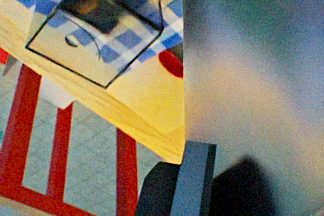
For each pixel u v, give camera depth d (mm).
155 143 565
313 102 72
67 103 1267
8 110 1620
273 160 76
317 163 66
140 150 1869
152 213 78
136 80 465
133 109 499
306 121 72
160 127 527
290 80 81
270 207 72
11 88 1539
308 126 71
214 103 111
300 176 68
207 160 84
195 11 159
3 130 1700
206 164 83
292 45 85
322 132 68
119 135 1017
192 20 162
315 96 73
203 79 127
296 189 68
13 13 391
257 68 94
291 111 77
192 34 157
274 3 98
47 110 1637
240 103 95
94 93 488
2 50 1229
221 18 125
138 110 501
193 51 149
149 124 536
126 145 978
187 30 172
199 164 83
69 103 1268
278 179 73
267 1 101
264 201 75
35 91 847
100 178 2001
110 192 2097
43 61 448
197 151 86
